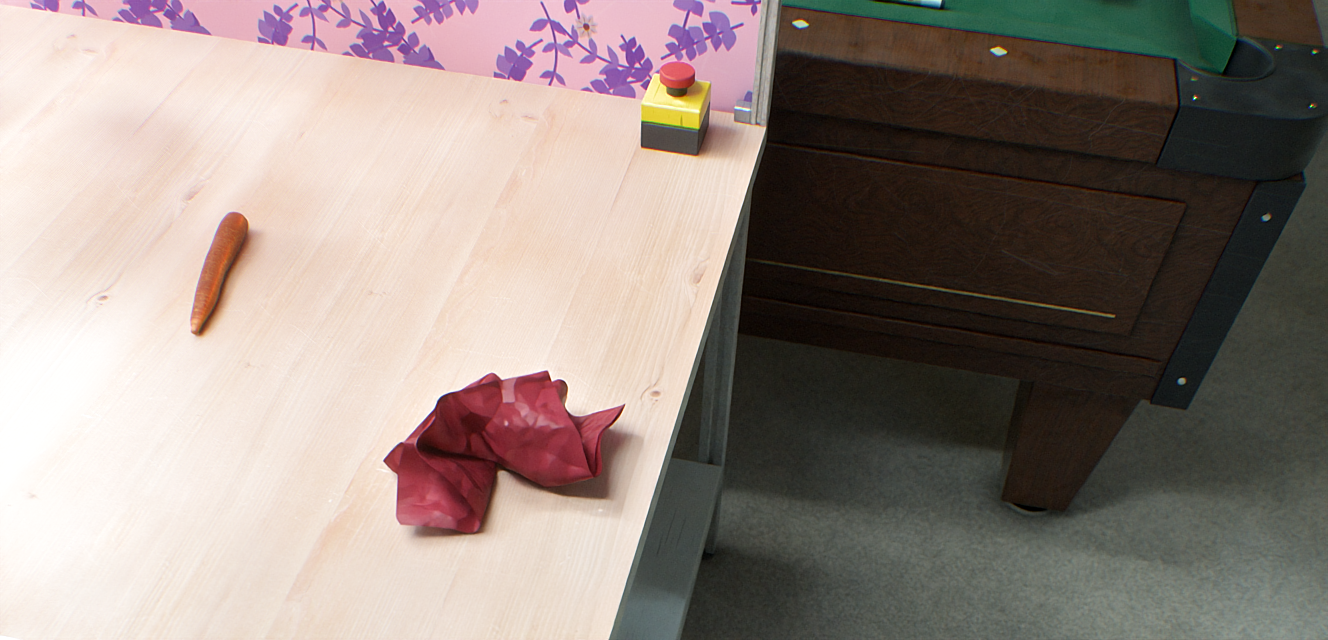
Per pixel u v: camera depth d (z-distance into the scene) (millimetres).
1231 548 2022
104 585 911
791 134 1486
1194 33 1496
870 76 1390
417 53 1389
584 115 1351
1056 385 1716
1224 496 2097
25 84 1343
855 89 1406
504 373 1078
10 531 940
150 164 1257
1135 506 2073
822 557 1972
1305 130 1348
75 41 1406
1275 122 1338
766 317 1723
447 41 1369
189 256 1164
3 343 1075
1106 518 2053
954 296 1621
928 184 1495
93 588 909
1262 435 2198
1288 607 1946
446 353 1091
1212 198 1442
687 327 1128
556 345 1104
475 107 1352
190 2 1397
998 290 1599
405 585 923
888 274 1614
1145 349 1635
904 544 1997
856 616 1899
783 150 1498
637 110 1362
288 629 893
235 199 1225
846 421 2177
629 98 1377
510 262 1178
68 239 1173
